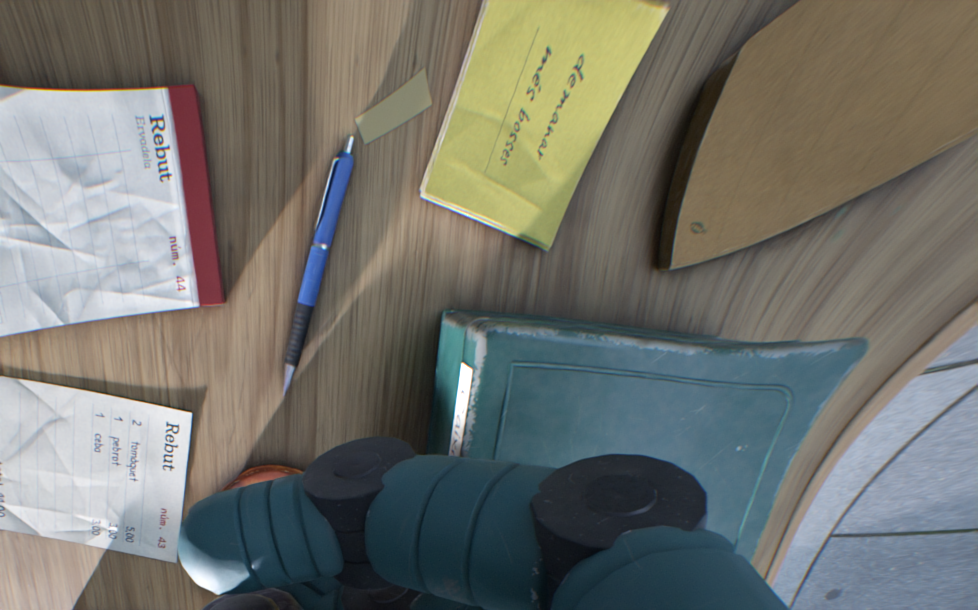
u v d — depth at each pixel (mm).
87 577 419
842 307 324
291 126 280
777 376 258
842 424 356
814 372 257
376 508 118
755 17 274
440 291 323
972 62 280
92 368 345
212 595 426
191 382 350
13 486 383
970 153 303
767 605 71
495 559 103
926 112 284
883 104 280
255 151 286
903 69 277
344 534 126
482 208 291
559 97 269
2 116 274
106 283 313
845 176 288
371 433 365
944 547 1207
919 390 1047
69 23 267
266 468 363
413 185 294
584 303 323
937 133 287
